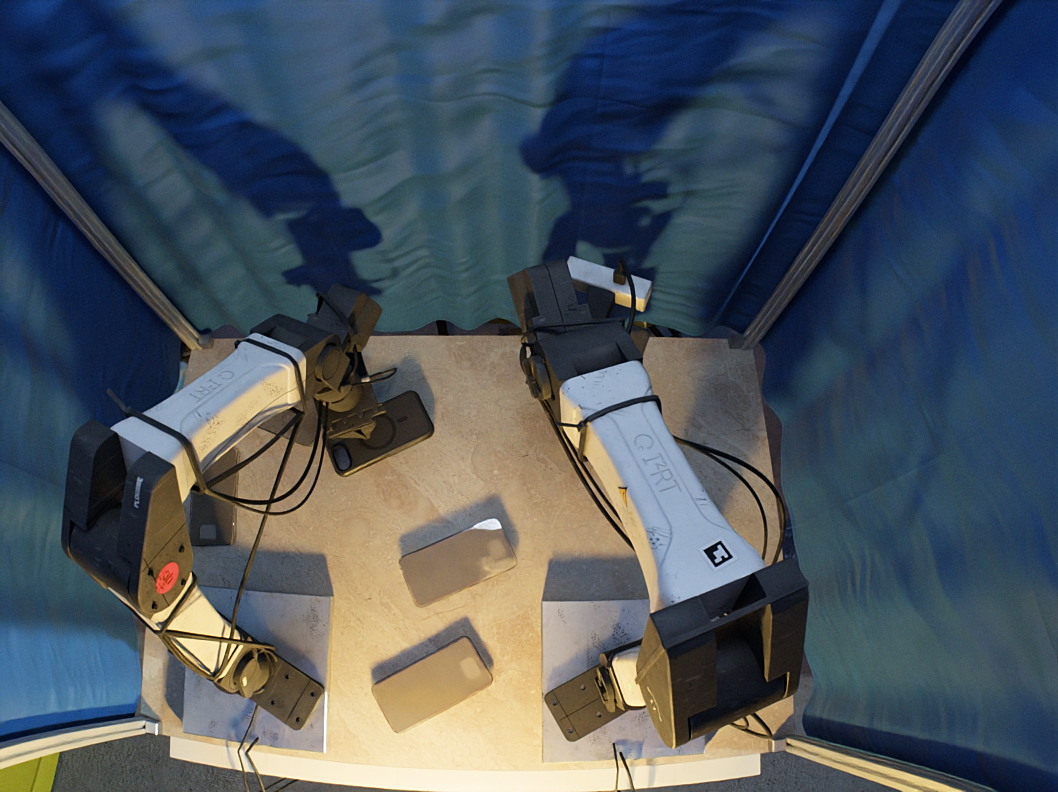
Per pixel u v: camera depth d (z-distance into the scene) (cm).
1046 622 32.5
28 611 50.6
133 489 34.5
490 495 79.8
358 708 68.6
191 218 64.3
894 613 51.4
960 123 40.3
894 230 51.8
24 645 48.5
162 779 136.8
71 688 53.8
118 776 135.9
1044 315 33.4
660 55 44.8
